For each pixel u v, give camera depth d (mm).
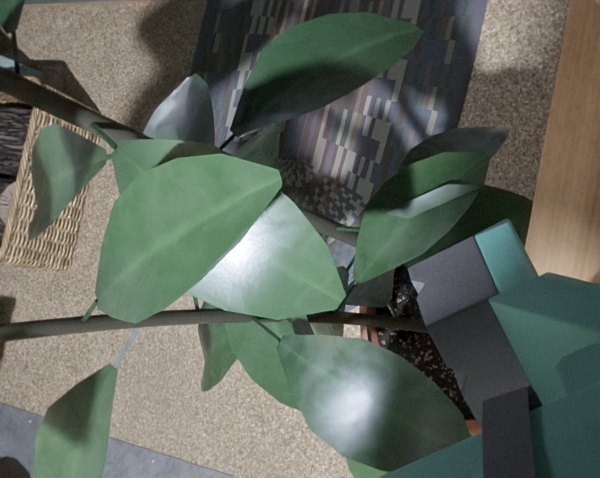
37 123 1832
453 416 827
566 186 603
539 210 610
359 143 1616
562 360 109
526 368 130
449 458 95
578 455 87
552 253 600
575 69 614
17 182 1811
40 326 699
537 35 1483
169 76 1891
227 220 611
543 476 87
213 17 1849
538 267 603
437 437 835
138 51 1951
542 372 127
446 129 1533
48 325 705
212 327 1026
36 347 1955
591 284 118
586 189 596
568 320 114
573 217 597
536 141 1452
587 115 604
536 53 1478
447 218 951
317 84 852
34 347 1958
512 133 1475
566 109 612
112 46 1995
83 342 1886
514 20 1508
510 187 1461
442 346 129
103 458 763
